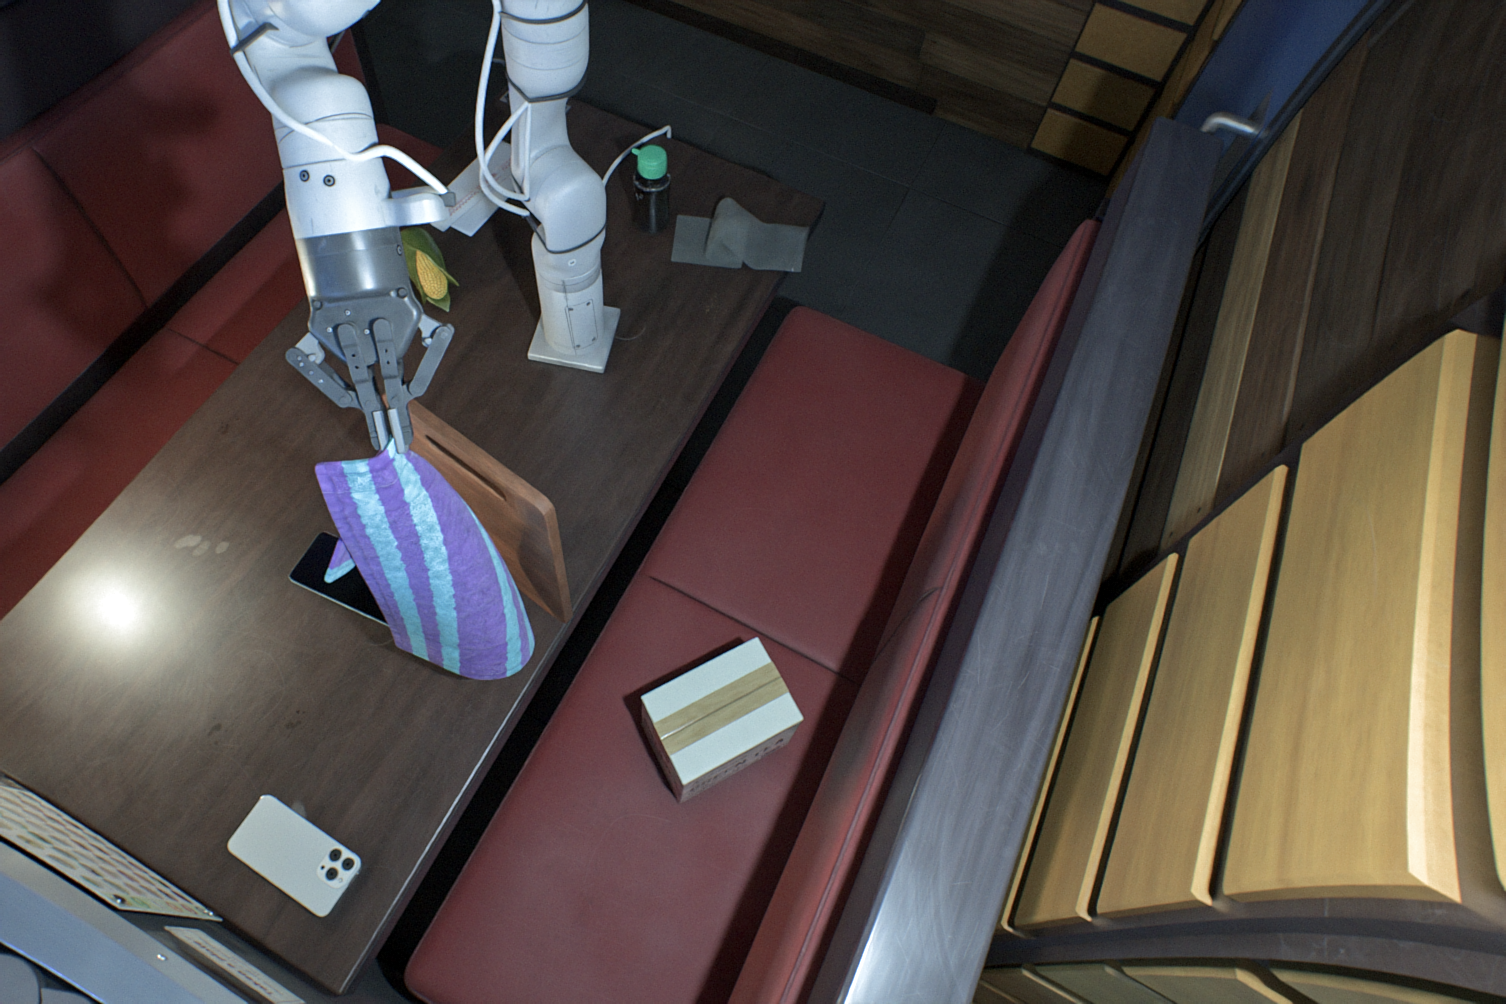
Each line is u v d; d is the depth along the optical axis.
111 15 1.367
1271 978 0.491
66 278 1.441
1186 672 0.652
